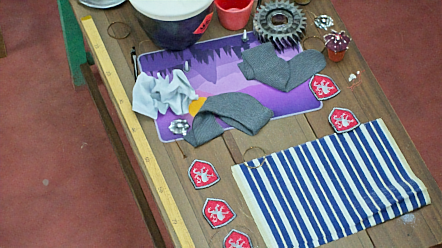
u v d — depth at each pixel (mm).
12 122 4299
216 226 3174
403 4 4563
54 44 4484
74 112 4318
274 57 3462
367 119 3354
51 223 4076
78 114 4314
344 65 3455
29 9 4576
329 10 3563
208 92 3408
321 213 3191
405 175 3244
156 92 3392
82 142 4247
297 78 3421
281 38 3453
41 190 4146
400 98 4331
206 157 3294
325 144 3307
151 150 3309
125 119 3358
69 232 4056
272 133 3334
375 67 4406
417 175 3254
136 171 4182
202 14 3351
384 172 3255
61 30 4519
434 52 4439
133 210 4098
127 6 3583
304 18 3490
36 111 4323
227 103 3375
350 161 3276
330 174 3255
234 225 3179
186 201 3221
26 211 4102
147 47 3499
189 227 3178
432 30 4494
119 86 3416
